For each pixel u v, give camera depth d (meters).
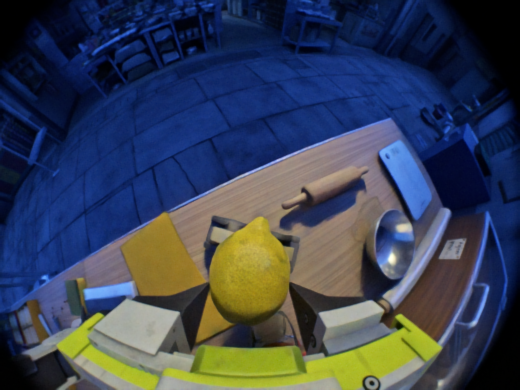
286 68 1.603
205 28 1.616
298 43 1.546
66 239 0.990
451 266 0.145
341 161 0.304
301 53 1.793
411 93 1.784
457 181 0.447
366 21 1.503
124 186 1.145
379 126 0.343
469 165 0.336
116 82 1.598
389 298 0.191
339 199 0.280
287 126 1.296
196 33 1.416
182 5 1.007
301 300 0.086
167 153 1.224
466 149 0.329
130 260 0.243
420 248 0.229
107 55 1.029
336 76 1.614
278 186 0.287
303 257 0.252
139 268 0.240
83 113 1.521
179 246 0.255
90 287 0.223
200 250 0.256
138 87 1.561
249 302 0.091
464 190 0.407
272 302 0.095
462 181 0.410
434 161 0.583
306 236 0.262
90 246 0.988
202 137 1.261
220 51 1.763
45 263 0.885
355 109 1.418
